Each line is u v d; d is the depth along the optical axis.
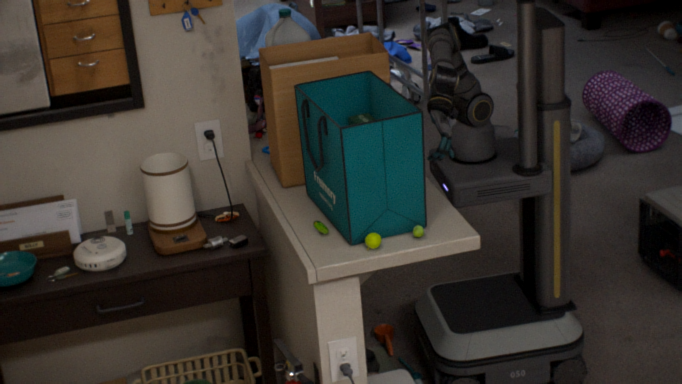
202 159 3.228
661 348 3.884
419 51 6.951
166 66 3.108
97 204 3.199
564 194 3.526
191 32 3.092
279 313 3.290
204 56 3.126
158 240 3.063
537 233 3.595
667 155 5.303
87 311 2.974
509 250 4.597
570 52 6.719
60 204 3.127
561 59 3.369
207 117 3.192
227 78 3.166
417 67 6.689
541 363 3.628
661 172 5.142
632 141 5.458
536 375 3.643
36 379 3.345
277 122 3.002
